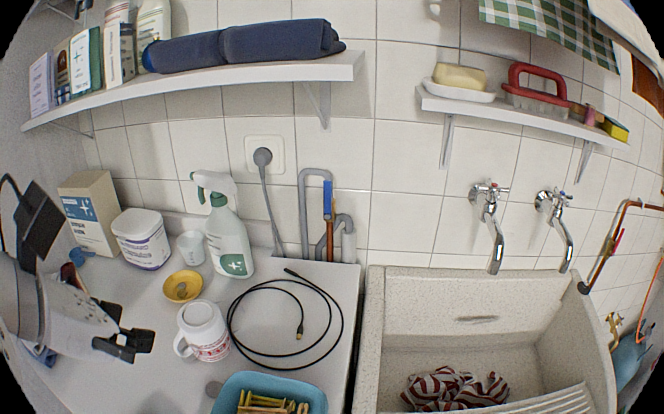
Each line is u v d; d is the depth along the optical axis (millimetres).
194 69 367
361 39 509
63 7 405
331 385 445
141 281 624
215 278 651
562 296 693
